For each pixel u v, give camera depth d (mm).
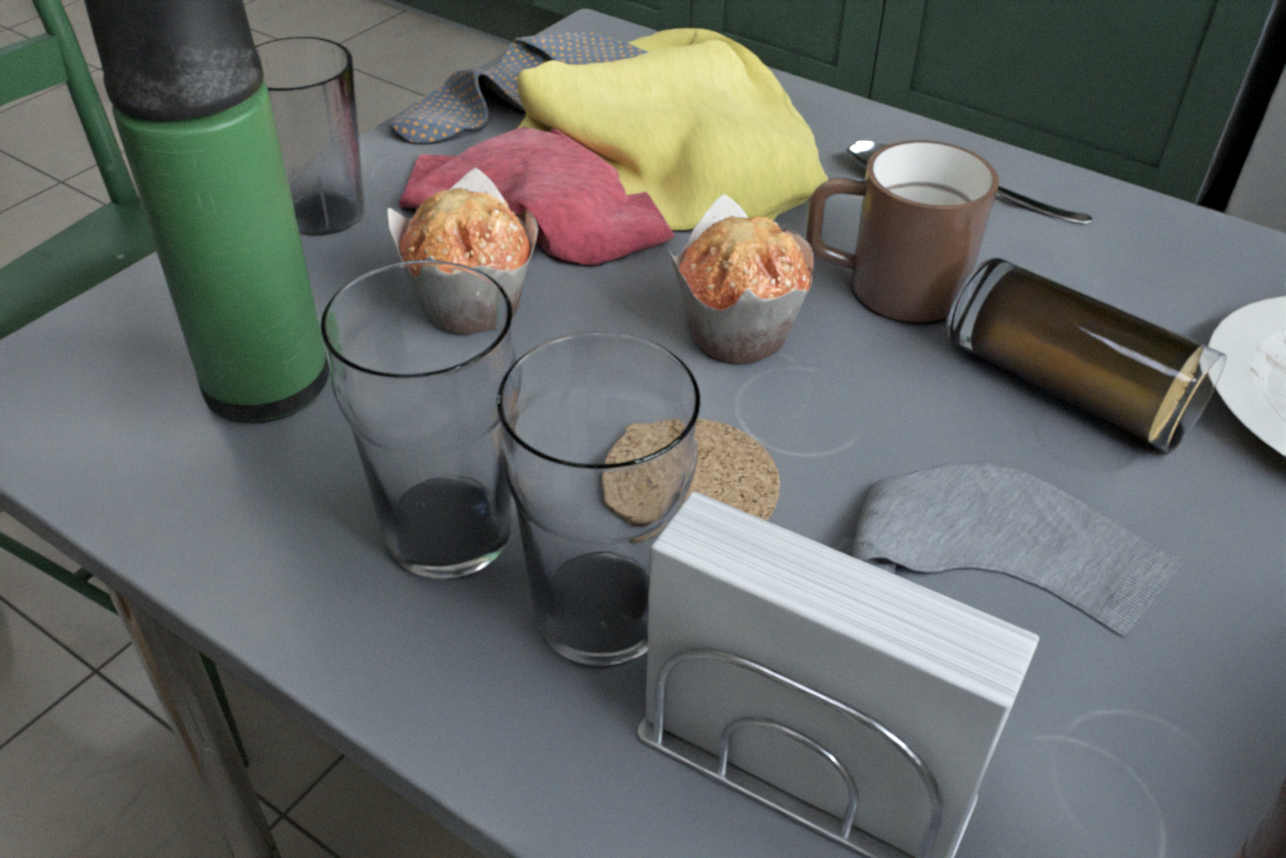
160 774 1354
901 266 752
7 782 1344
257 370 677
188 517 649
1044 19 1902
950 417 717
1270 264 839
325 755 1375
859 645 440
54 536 649
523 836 517
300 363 693
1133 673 584
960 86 2051
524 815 524
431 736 552
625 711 564
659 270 823
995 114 2043
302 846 1293
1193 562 637
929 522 647
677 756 542
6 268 1296
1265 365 743
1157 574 627
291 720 1408
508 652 587
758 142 864
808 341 768
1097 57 1887
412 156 927
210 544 636
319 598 610
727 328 720
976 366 753
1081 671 584
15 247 2099
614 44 1052
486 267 716
